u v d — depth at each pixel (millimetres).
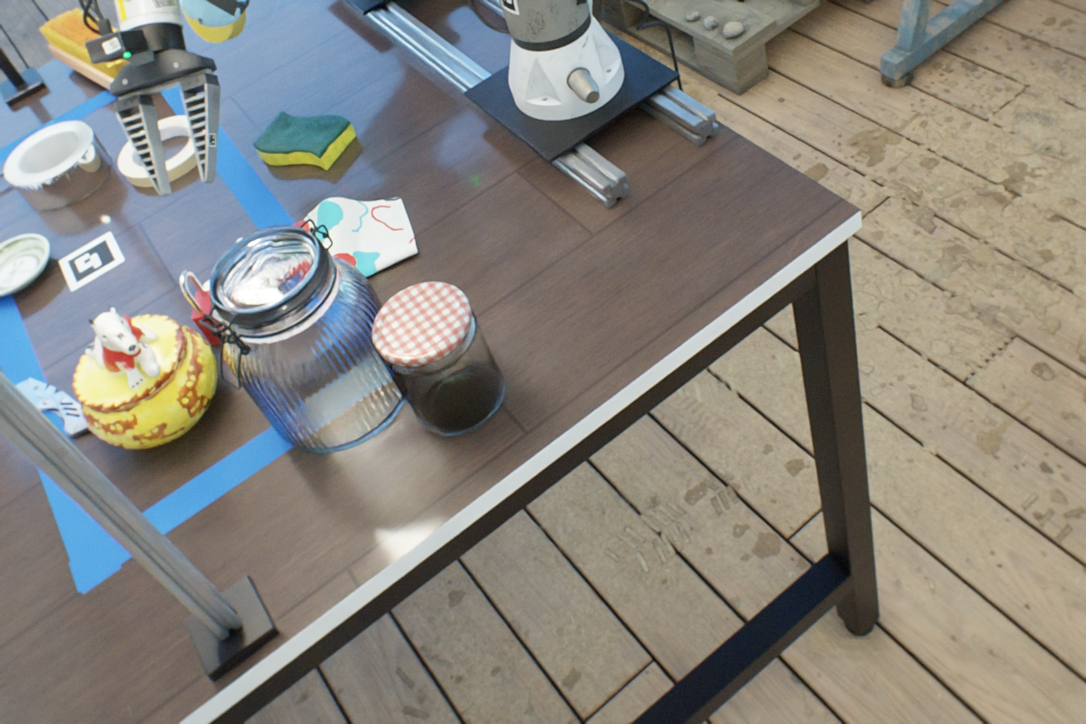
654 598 1749
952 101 2409
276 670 851
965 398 1871
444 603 1832
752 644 1438
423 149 1253
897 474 1800
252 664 836
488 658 1744
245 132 1369
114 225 1294
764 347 2052
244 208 1255
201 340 1029
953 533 1706
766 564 1744
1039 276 2014
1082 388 1831
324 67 1434
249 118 1389
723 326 981
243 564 904
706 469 1897
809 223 1025
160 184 1119
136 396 962
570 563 1872
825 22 2726
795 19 2588
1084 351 1879
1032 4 2581
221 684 830
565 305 1025
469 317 890
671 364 963
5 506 1015
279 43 1508
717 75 2628
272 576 889
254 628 845
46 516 994
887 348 1984
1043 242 2068
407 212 1179
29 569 955
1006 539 1679
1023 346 1917
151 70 1111
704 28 2590
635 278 1028
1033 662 1543
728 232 1042
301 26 1527
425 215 1168
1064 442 1770
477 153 1223
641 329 981
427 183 1207
